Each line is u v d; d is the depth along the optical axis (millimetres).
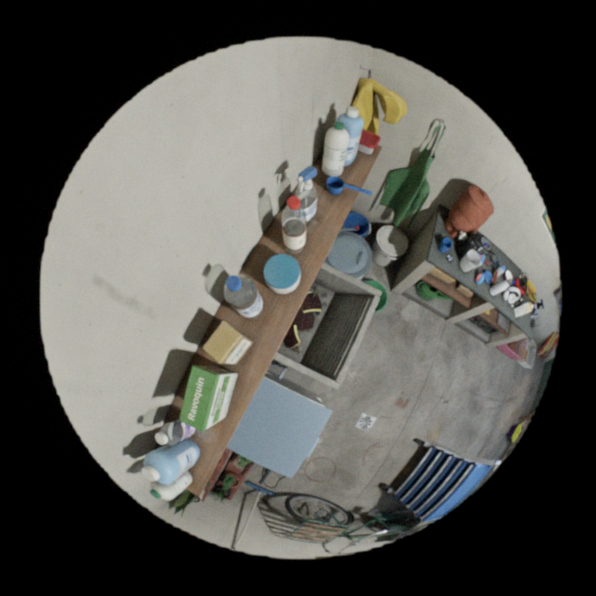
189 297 581
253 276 811
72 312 222
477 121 700
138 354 445
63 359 199
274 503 1762
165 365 585
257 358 743
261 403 1259
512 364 2108
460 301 1846
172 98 202
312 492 1812
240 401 707
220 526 977
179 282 509
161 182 313
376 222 2343
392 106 840
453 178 1341
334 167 868
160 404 622
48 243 115
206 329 766
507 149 662
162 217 361
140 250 345
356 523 1641
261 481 1383
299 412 1248
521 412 1867
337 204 889
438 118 949
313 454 1936
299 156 785
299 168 850
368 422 2016
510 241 1401
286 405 1258
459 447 1876
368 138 921
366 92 831
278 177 728
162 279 443
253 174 578
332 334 1533
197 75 194
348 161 916
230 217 591
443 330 2249
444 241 1505
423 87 751
